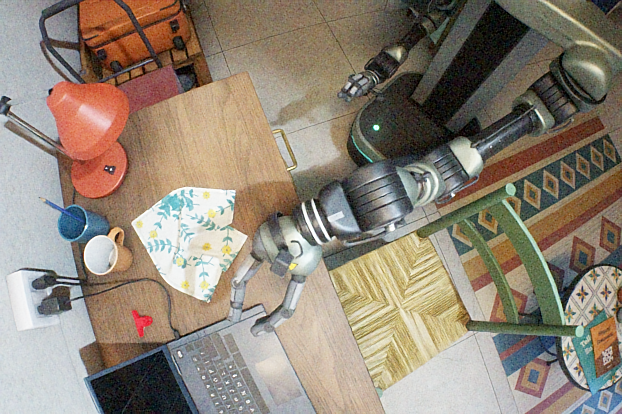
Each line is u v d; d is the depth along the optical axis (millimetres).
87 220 611
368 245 1465
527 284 1431
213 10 1758
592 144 1628
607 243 1487
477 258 1457
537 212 1517
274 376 628
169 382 582
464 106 1136
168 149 753
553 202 1532
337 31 1734
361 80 969
